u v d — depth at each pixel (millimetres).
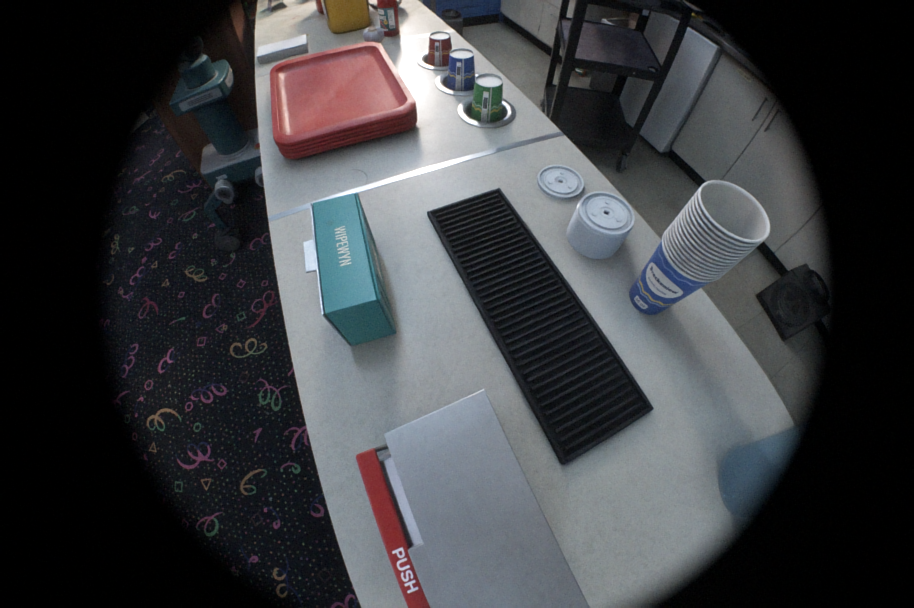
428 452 244
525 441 403
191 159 1675
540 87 2634
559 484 378
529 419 416
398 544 283
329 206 443
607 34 1788
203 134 1602
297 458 1253
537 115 745
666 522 353
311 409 416
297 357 451
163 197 1980
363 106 692
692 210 341
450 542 214
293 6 1178
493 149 676
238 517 1125
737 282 1708
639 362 455
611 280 522
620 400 425
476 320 484
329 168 643
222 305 1586
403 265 530
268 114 747
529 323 471
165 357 1436
